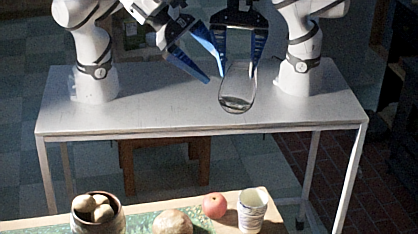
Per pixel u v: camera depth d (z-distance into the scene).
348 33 3.540
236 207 1.484
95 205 1.220
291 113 1.831
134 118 1.775
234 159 3.130
